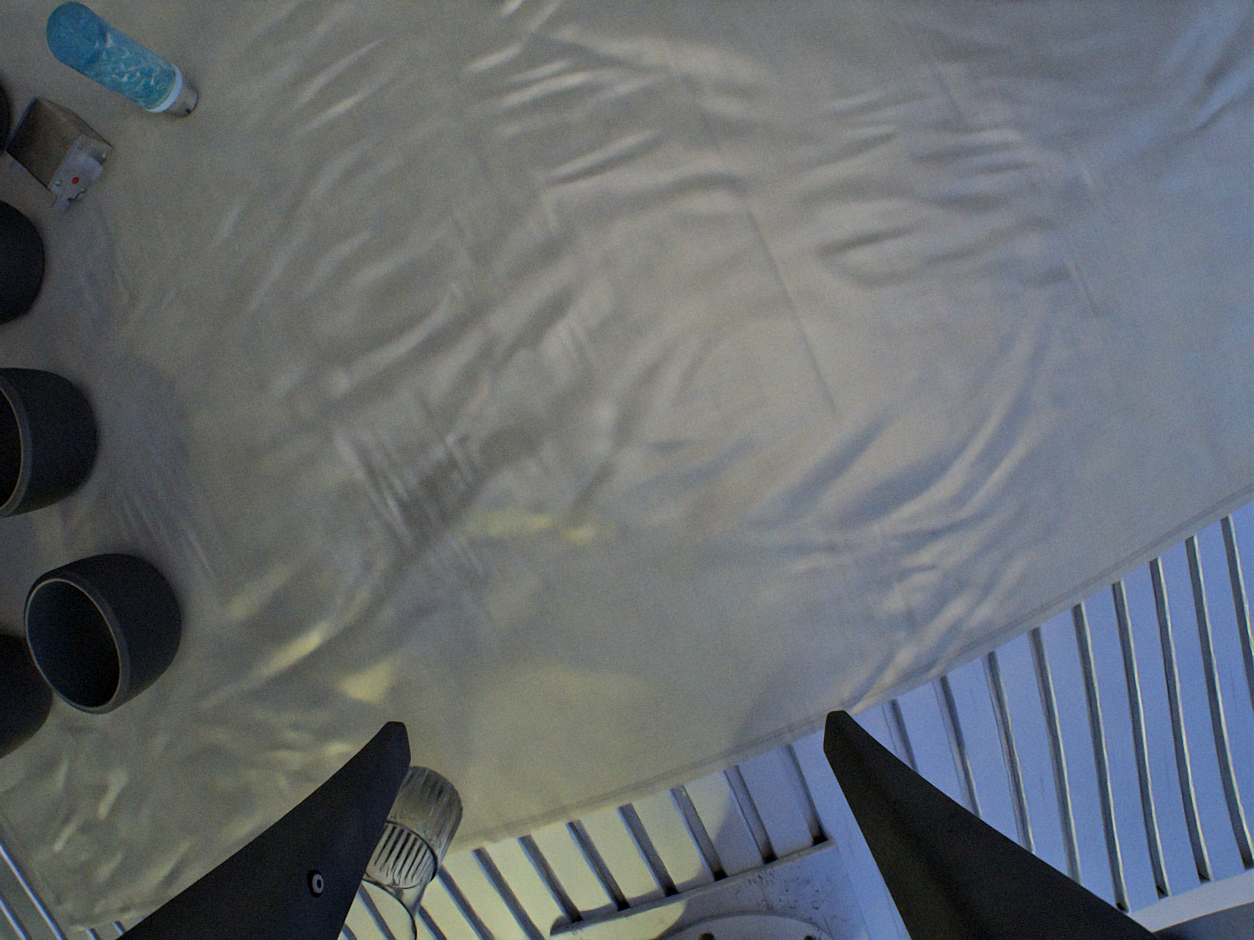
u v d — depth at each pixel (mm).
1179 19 319
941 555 376
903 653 386
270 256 369
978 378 361
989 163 342
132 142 361
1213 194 333
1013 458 366
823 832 408
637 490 379
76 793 438
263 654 406
